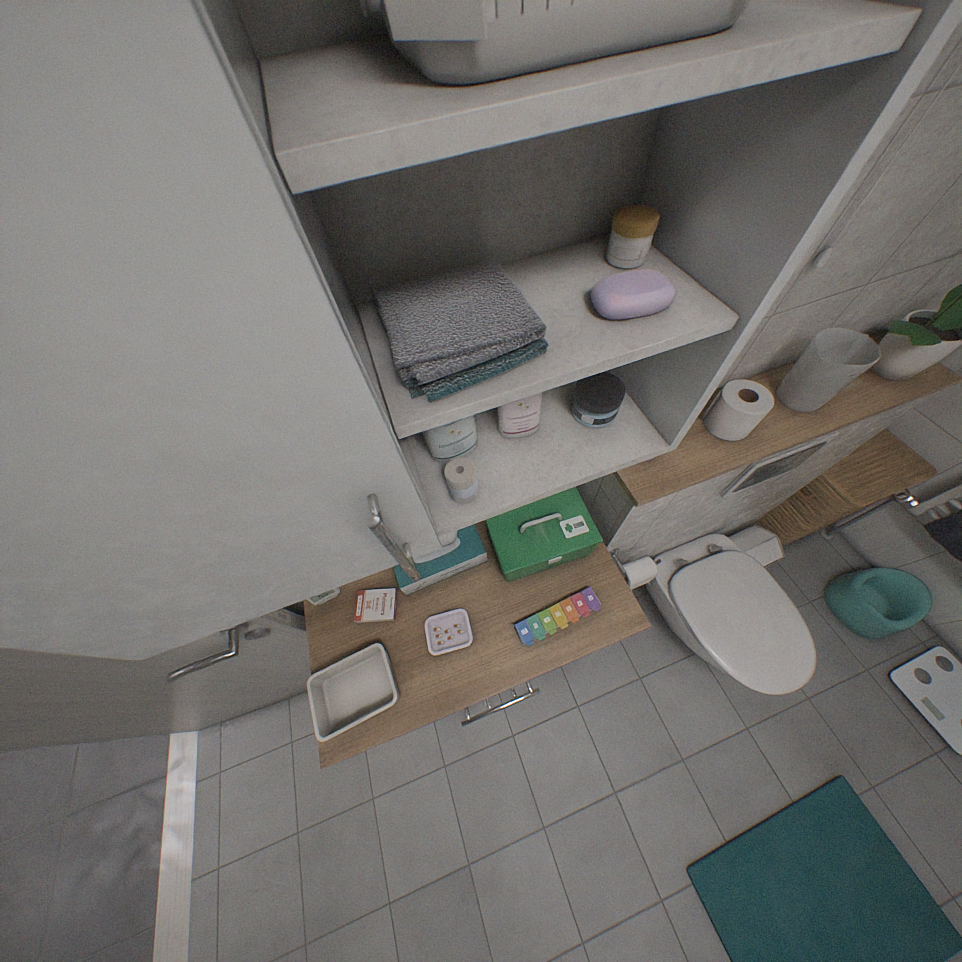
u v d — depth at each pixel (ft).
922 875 4.024
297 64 0.810
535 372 1.158
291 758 4.986
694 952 3.860
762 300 1.142
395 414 1.109
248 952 4.090
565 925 4.024
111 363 0.587
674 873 4.168
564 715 5.015
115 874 4.506
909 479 4.393
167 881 4.438
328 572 1.458
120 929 4.256
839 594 5.316
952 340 2.666
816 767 4.550
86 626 1.164
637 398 1.928
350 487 1.065
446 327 1.141
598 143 1.269
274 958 4.053
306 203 0.819
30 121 0.380
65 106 0.380
